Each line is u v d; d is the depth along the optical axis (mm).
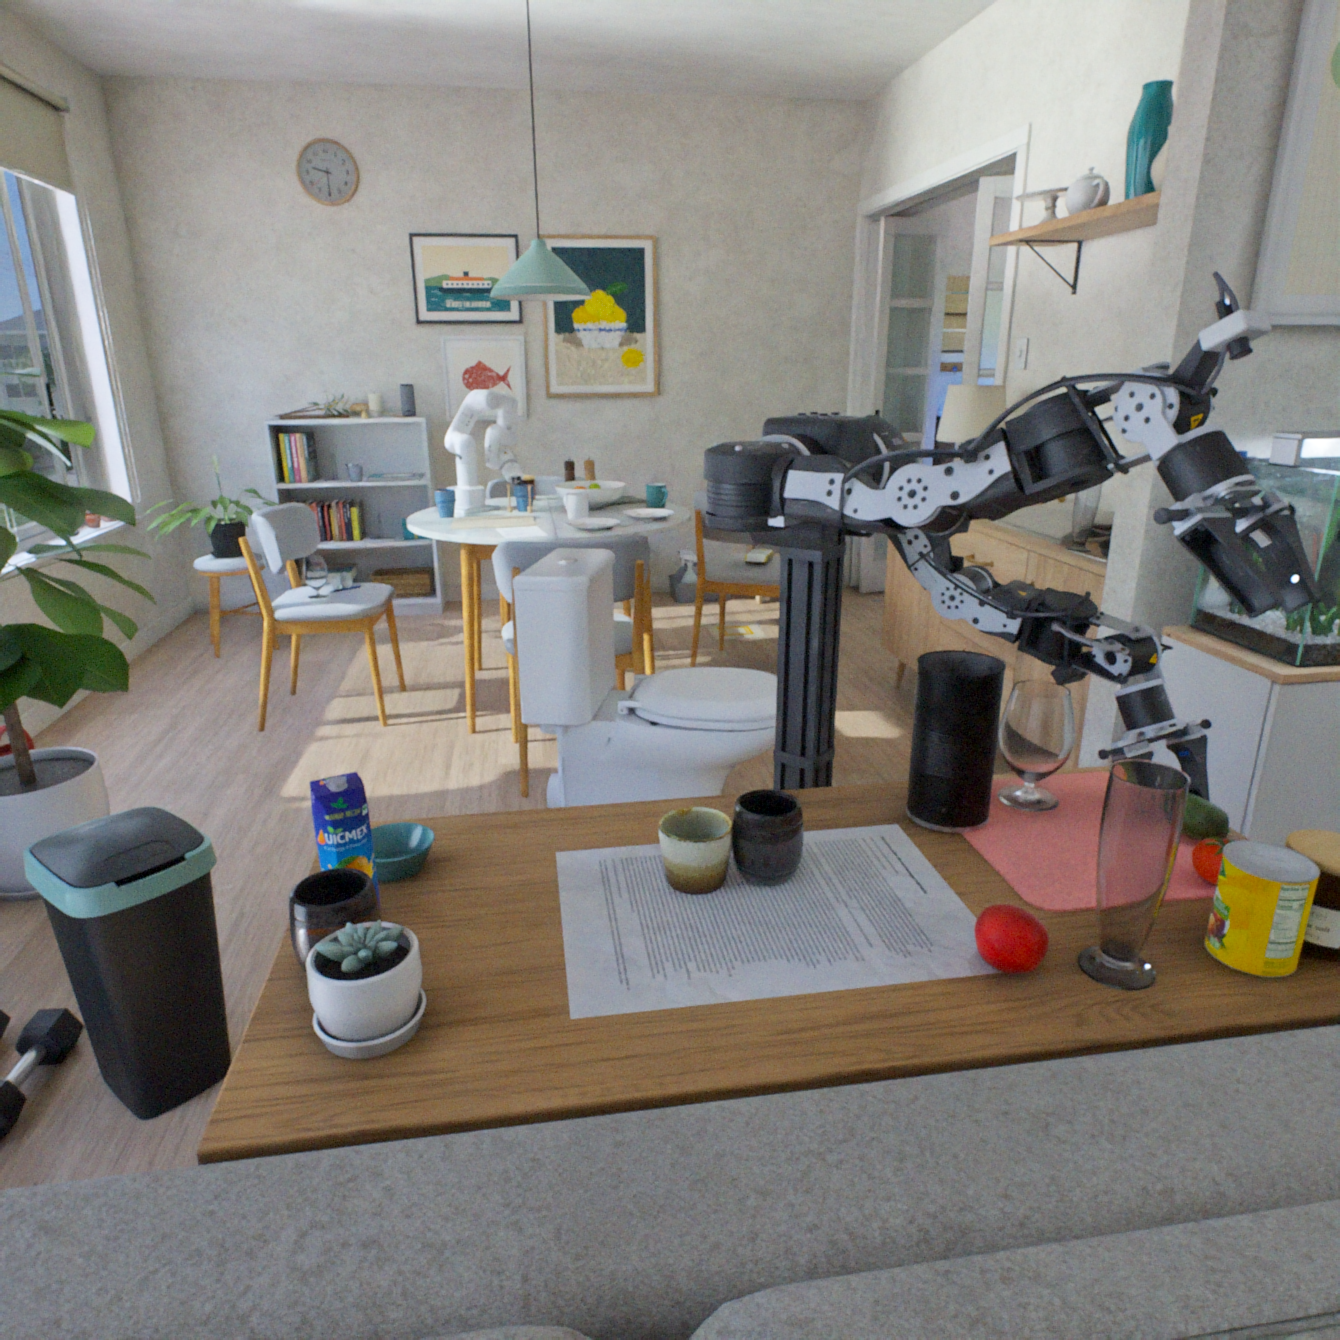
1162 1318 464
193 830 1695
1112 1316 465
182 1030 1694
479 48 4104
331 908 825
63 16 3692
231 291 4791
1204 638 1946
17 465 2412
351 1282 538
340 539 5031
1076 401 808
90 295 4216
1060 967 877
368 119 4647
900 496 903
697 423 5359
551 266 3291
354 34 3919
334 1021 754
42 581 2374
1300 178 1813
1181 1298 473
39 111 3789
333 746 3374
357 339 4951
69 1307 525
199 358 4865
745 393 5347
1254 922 850
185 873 1614
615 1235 566
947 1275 495
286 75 4460
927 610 3456
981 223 3904
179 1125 1690
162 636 4766
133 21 3751
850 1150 625
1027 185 3478
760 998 837
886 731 3469
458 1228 571
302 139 4631
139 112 4494
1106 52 2986
